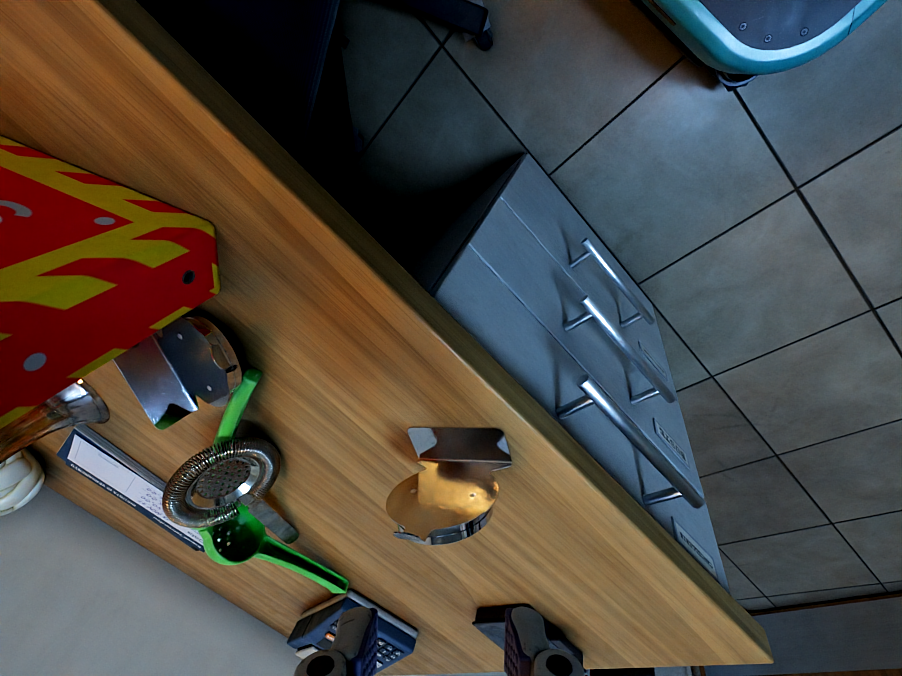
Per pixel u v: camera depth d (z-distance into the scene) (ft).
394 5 2.545
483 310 1.121
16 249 0.592
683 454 1.676
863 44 2.106
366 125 2.994
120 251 0.652
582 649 1.392
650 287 3.102
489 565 1.245
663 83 2.409
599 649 1.359
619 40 2.353
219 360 0.834
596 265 2.315
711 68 2.124
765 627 4.757
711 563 1.316
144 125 0.717
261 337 0.944
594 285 2.066
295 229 0.754
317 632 1.660
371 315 0.820
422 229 3.336
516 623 0.456
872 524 3.782
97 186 0.771
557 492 0.971
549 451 0.901
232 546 1.399
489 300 1.176
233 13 1.394
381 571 1.471
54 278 0.571
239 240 0.803
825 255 2.677
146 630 1.916
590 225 2.968
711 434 3.701
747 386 3.344
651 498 1.199
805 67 2.211
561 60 2.476
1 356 0.521
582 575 1.140
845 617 4.305
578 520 1.009
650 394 1.528
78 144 0.778
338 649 0.417
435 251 2.061
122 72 0.673
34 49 0.692
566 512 1.004
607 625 1.257
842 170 2.412
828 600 4.514
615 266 2.673
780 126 2.375
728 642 1.132
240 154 0.699
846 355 2.997
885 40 2.078
